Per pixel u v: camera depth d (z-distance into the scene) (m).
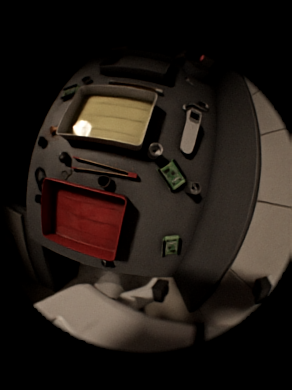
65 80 0.779
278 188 0.095
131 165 0.268
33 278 0.349
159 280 0.080
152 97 0.220
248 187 0.156
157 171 0.277
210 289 0.165
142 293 0.065
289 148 0.062
